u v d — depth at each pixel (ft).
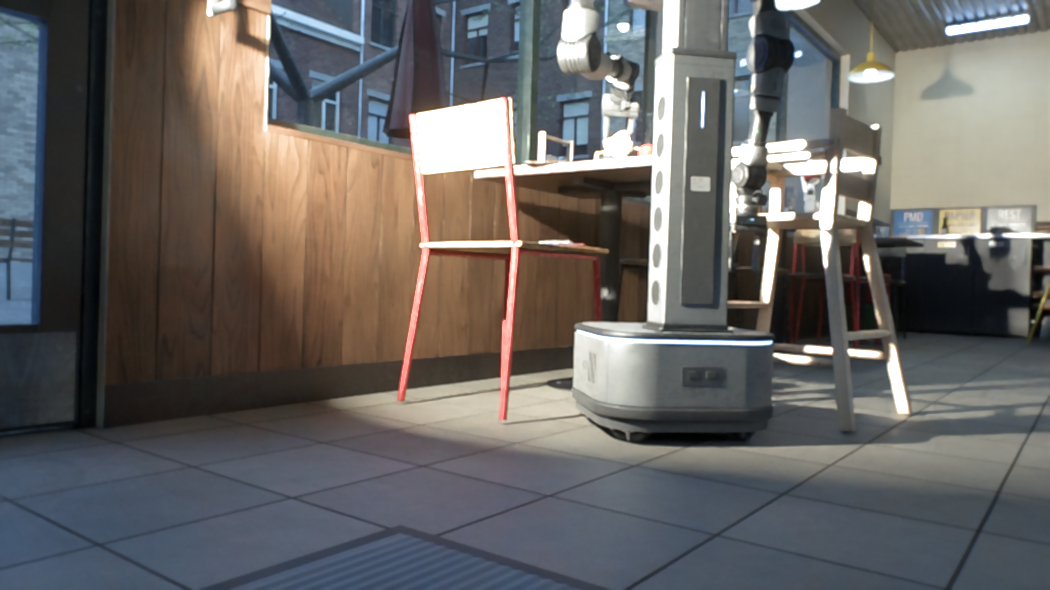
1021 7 22.275
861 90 23.091
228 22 6.441
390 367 8.014
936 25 23.964
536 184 9.128
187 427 5.847
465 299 8.950
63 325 5.580
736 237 7.518
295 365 7.080
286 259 6.968
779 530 3.784
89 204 5.693
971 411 7.933
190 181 6.214
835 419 7.162
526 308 9.908
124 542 3.329
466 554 3.263
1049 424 7.262
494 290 9.374
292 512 3.826
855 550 3.524
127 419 5.852
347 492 4.214
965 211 25.239
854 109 22.514
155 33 5.951
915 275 24.476
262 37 6.704
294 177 7.011
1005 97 24.660
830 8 20.287
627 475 4.790
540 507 4.045
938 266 24.086
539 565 3.212
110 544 3.300
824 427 6.718
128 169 5.816
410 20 15.019
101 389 5.736
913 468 5.233
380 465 4.847
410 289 8.232
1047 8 22.183
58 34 5.497
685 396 5.674
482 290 9.192
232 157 6.507
